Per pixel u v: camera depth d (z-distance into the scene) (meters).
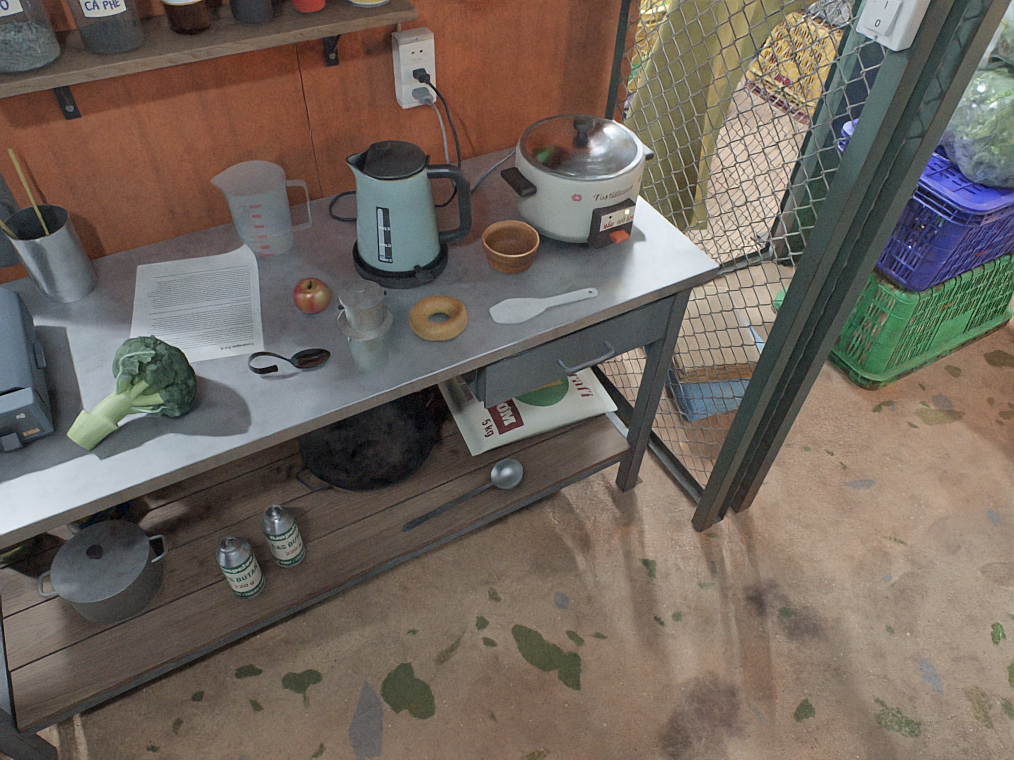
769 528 1.958
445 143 1.465
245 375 1.215
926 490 2.056
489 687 1.659
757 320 2.498
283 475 1.780
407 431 1.843
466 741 1.582
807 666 1.715
